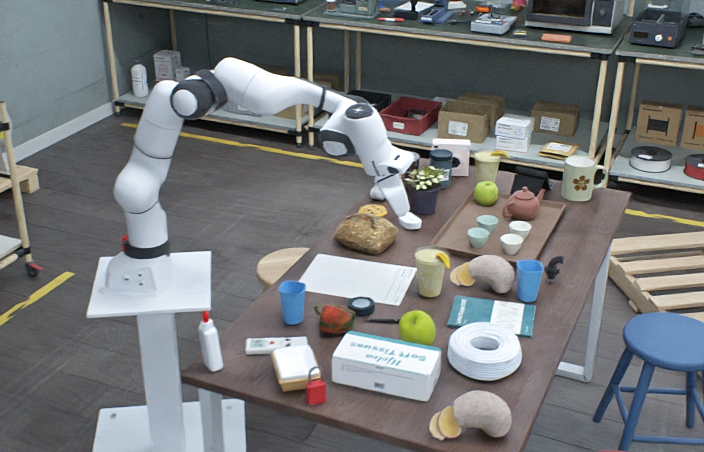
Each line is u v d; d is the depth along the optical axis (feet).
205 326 7.156
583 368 11.340
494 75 18.385
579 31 15.769
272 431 10.431
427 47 18.729
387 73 19.327
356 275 8.659
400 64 19.124
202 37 20.863
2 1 16.397
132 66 20.098
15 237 14.655
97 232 14.804
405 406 6.917
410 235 9.387
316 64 19.936
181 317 12.554
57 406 10.850
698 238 13.720
